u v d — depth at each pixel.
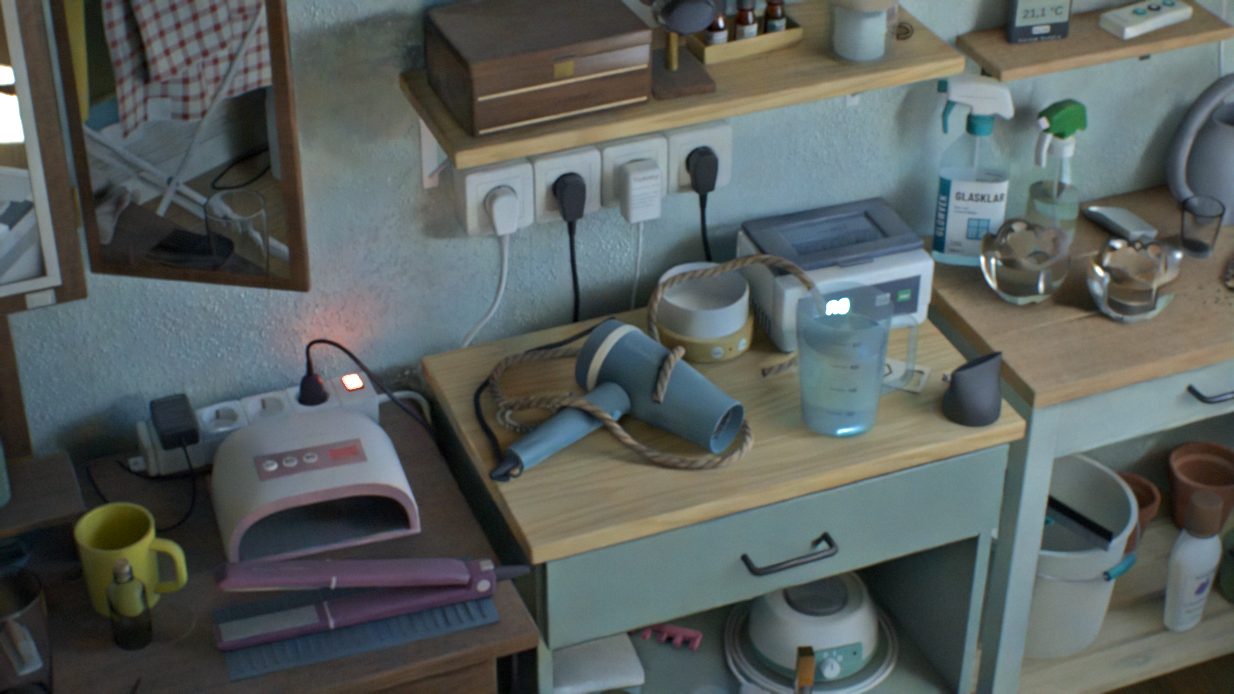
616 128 2.170
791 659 2.586
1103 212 2.717
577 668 2.549
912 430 2.325
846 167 2.574
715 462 2.260
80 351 2.298
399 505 2.258
